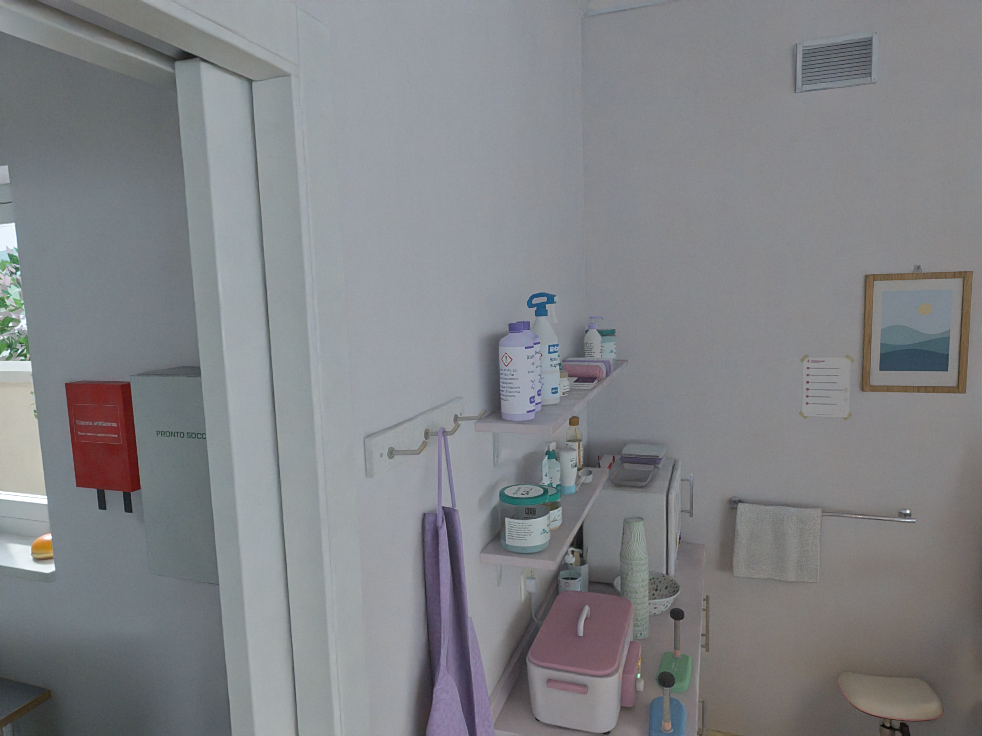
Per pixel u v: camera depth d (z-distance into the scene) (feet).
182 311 5.004
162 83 2.550
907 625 7.424
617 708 4.653
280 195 2.574
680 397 7.967
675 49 7.507
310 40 2.575
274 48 2.366
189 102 2.382
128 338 5.225
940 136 6.755
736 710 8.204
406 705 3.518
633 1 7.540
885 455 7.288
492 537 4.858
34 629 6.060
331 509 2.743
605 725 4.572
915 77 6.766
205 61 2.361
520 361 4.395
